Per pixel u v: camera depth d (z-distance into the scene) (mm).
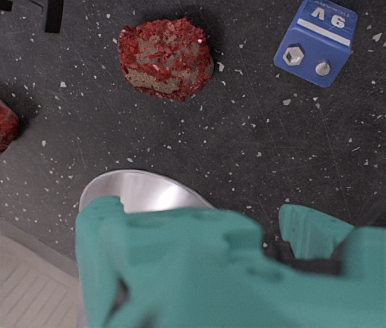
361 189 252
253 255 56
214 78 243
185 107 262
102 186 323
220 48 230
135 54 226
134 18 239
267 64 226
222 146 270
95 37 256
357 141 235
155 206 298
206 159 281
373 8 195
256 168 270
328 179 256
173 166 296
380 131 227
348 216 267
